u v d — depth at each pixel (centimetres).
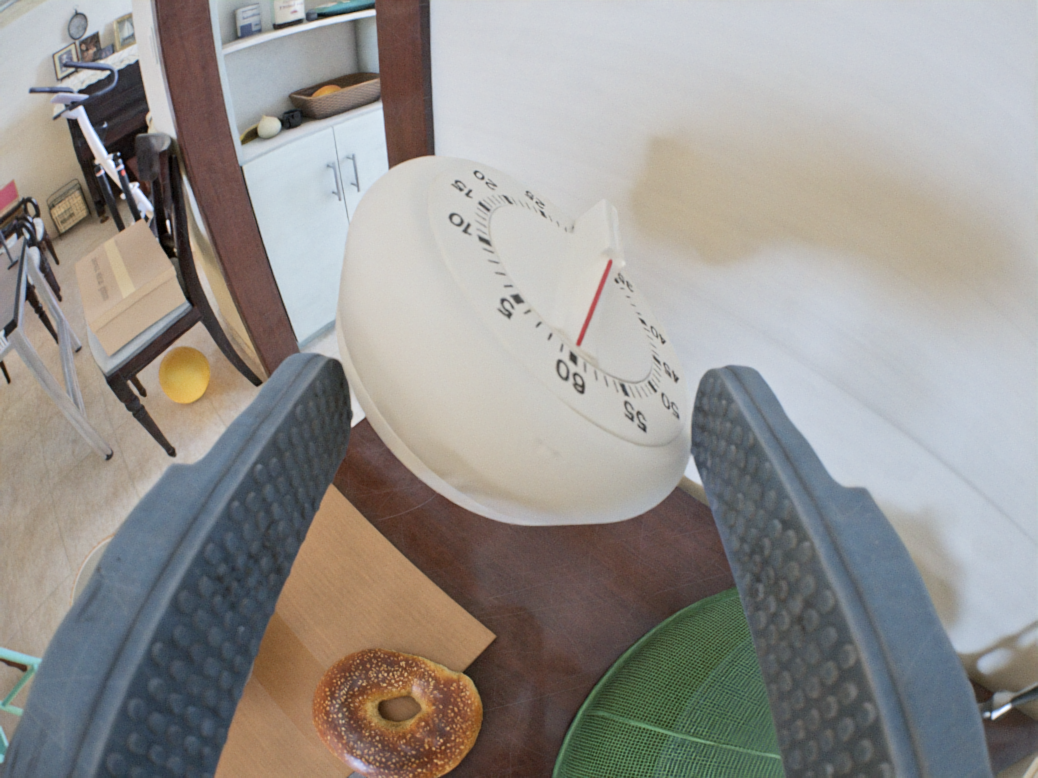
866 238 17.5
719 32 16.3
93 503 112.0
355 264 7.6
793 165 18.2
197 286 112.6
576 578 31.1
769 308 23.9
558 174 28.5
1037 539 13.8
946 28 8.0
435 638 27.5
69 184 239.6
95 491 115.2
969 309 14.5
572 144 26.3
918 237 15.2
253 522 6.1
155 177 106.3
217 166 94.3
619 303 12.0
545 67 23.8
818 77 14.5
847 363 21.9
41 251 169.1
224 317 163.9
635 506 8.5
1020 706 14.8
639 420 9.0
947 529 20.4
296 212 125.9
